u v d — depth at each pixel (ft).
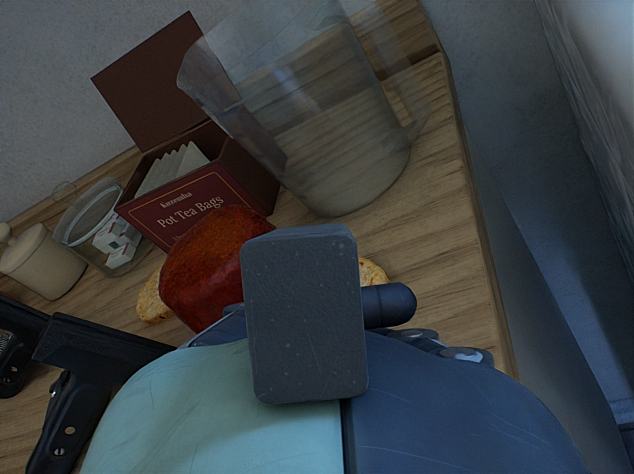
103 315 1.631
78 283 1.908
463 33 1.567
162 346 1.194
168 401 0.267
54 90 1.801
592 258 2.260
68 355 1.111
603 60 0.697
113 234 1.704
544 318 1.735
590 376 2.554
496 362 0.794
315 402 0.216
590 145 1.305
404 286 0.596
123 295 1.642
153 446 0.250
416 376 0.248
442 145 1.216
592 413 2.017
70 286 1.899
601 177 1.361
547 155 1.876
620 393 3.113
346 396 0.206
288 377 0.206
